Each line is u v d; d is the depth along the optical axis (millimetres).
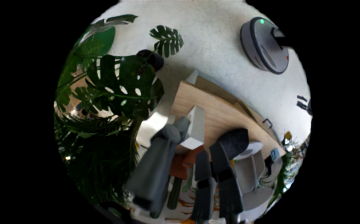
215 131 233
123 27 312
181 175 301
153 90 244
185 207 247
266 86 483
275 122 667
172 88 822
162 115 1126
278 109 536
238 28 243
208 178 61
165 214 176
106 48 429
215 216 146
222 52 473
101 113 1916
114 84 149
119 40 447
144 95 235
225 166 56
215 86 542
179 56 588
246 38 223
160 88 280
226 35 347
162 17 301
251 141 222
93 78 93
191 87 164
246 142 144
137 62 130
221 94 568
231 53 450
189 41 475
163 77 757
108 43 383
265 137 197
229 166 53
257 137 208
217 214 155
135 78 165
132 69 136
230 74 580
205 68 614
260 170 176
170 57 607
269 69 239
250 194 109
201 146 285
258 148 227
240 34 254
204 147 310
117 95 186
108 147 213
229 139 182
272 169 228
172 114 222
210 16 243
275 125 696
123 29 337
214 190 247
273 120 668
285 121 543
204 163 80
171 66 666
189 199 303
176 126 61
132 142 423
